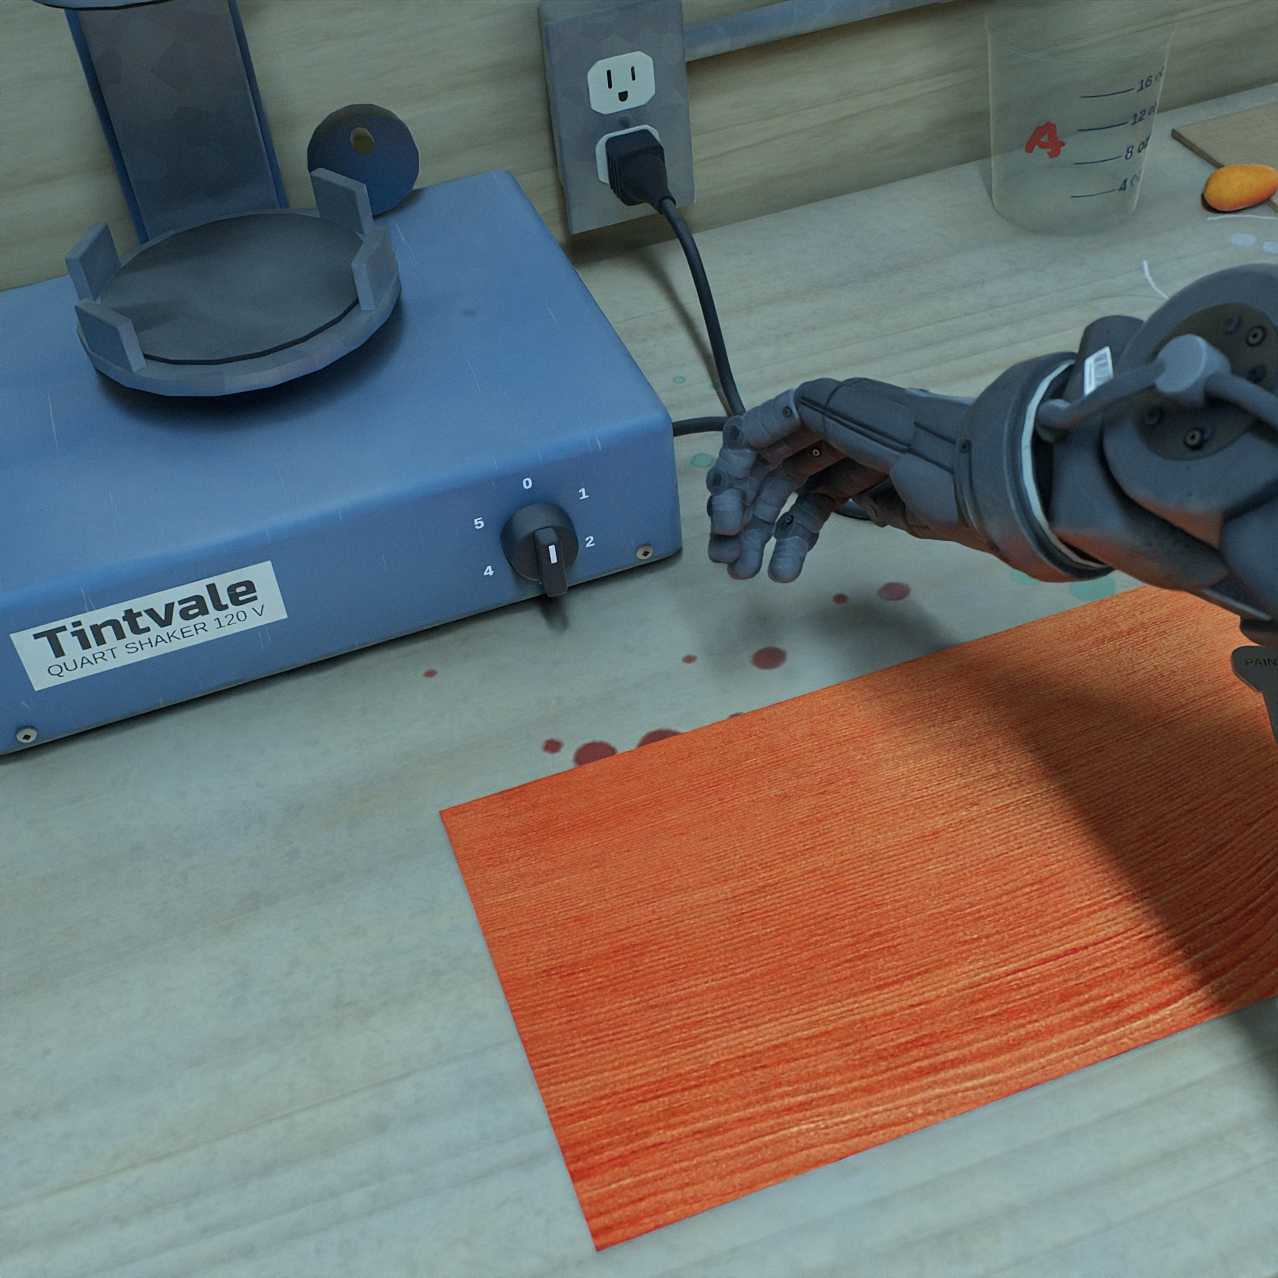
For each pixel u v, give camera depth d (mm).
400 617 698
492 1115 549
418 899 618
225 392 668
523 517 678
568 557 687
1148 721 649
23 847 653
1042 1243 502
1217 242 896
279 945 608
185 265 726
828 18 885
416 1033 575
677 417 823
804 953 584
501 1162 537
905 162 980
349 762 671
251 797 662
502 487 674
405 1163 539
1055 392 469
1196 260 885
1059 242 910
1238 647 670
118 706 678
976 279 890
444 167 885
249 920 617
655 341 873
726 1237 512
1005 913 589
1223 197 903
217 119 736
